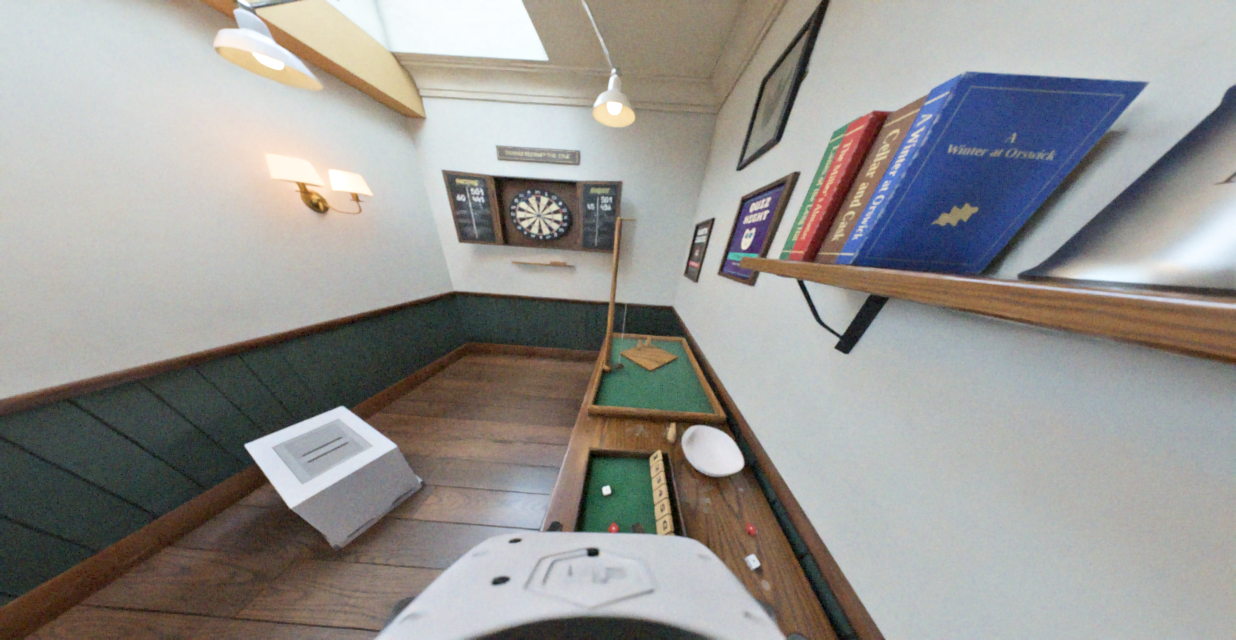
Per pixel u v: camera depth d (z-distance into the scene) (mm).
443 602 55
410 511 937
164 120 707
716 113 1323
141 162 682
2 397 561
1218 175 98
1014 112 174
